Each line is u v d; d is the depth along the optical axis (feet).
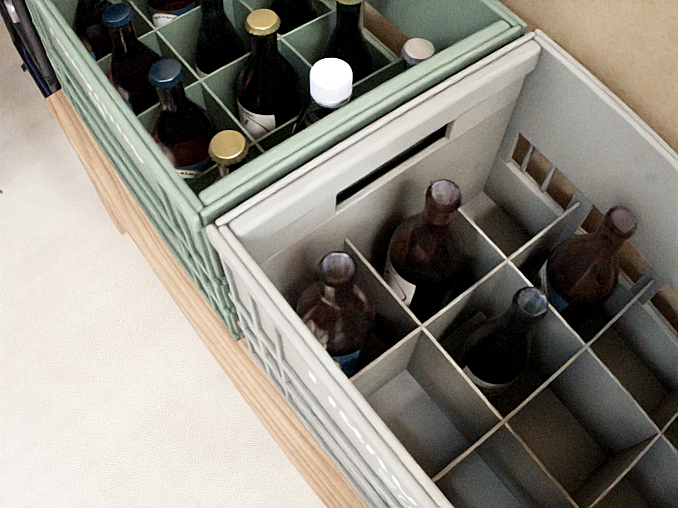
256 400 1.946
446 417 1.901
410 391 1.936
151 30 2.158
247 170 1.390
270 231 1.397
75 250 3.266
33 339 3.043
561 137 1.737
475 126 1.754
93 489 2.729
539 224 2.071
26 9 2.179
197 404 2.923
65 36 1.585
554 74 1.611
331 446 1.792
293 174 1.385
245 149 1.550
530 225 2.120
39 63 2.453
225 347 2.019
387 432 1.146
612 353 1.989
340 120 1.454
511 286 1.797
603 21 1.574
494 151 2.013
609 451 1.811
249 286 1.273
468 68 1.531
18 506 2.668
